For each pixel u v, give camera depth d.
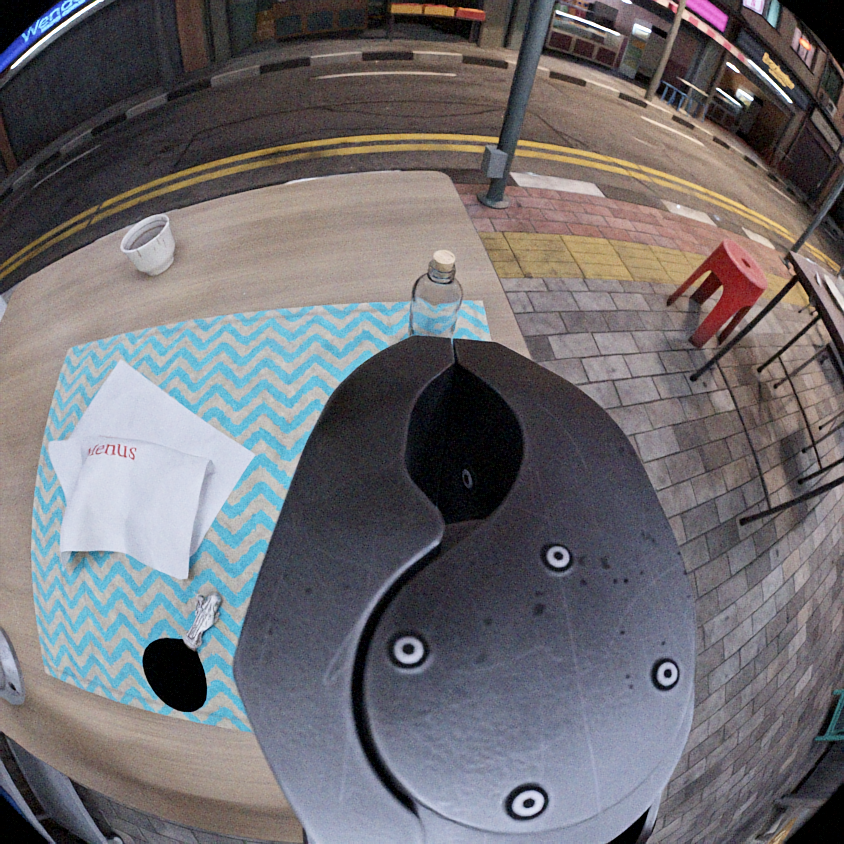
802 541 1.045
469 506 0.107
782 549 1.028
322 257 0.380
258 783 0.177
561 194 1.756
